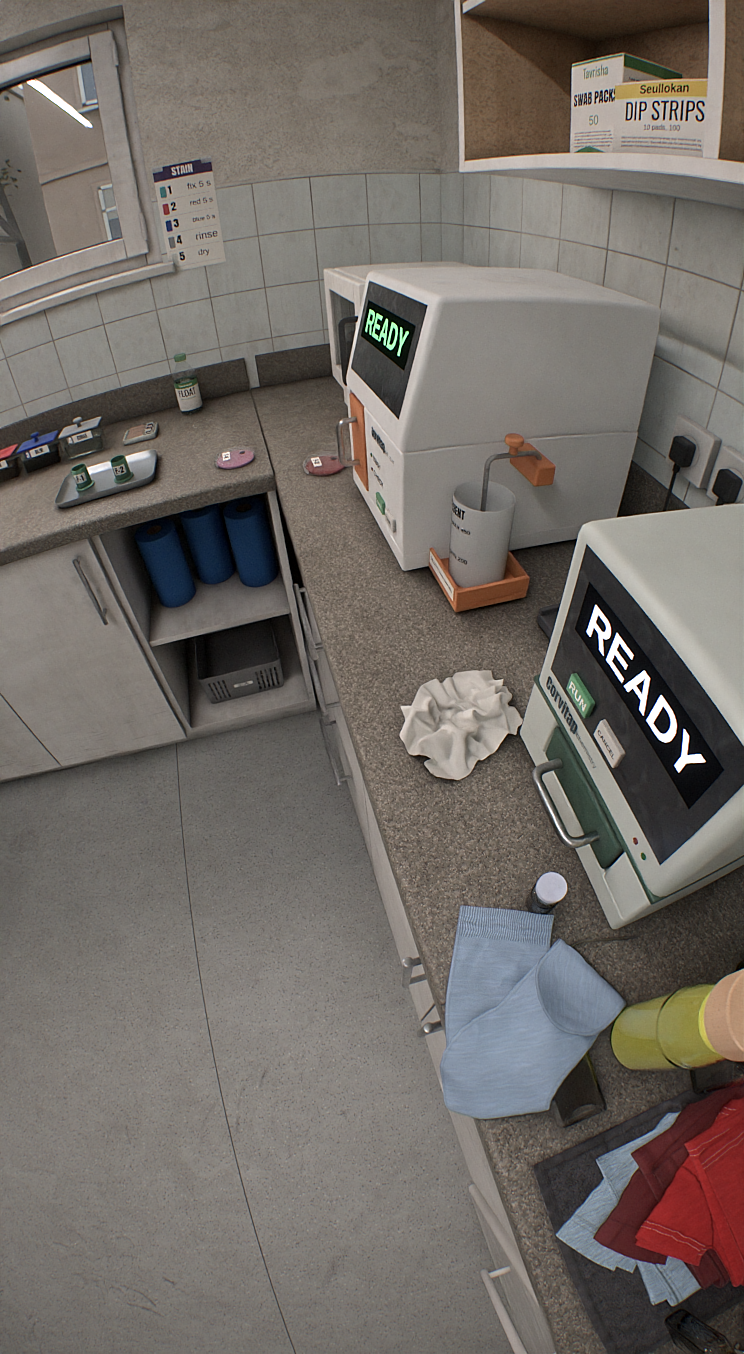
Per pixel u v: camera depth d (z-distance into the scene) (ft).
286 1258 2.311
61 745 4.782
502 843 1.637
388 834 1.691
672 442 2.150
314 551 2.720
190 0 1.742
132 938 4.143
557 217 2.395
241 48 2.204
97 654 4.108
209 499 3.336
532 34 1.281
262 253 3.676
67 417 4.191
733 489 1.880
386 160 3.233
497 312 1.665
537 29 1.256
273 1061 3.449
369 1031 3.601
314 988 3.860
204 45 2.109
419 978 2.052
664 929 1.376
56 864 4.616
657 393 2.288
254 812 4.987
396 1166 2.840
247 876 4.551
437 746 1.836
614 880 1.328
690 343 1.930
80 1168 2.688
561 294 1.715
